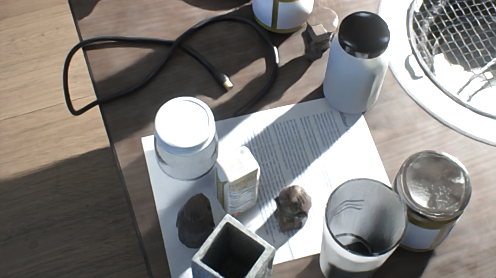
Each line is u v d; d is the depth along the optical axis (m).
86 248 1.666
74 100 1.865
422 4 1.263
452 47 1.250
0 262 1.641
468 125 1.037
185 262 0.918
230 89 1.050
